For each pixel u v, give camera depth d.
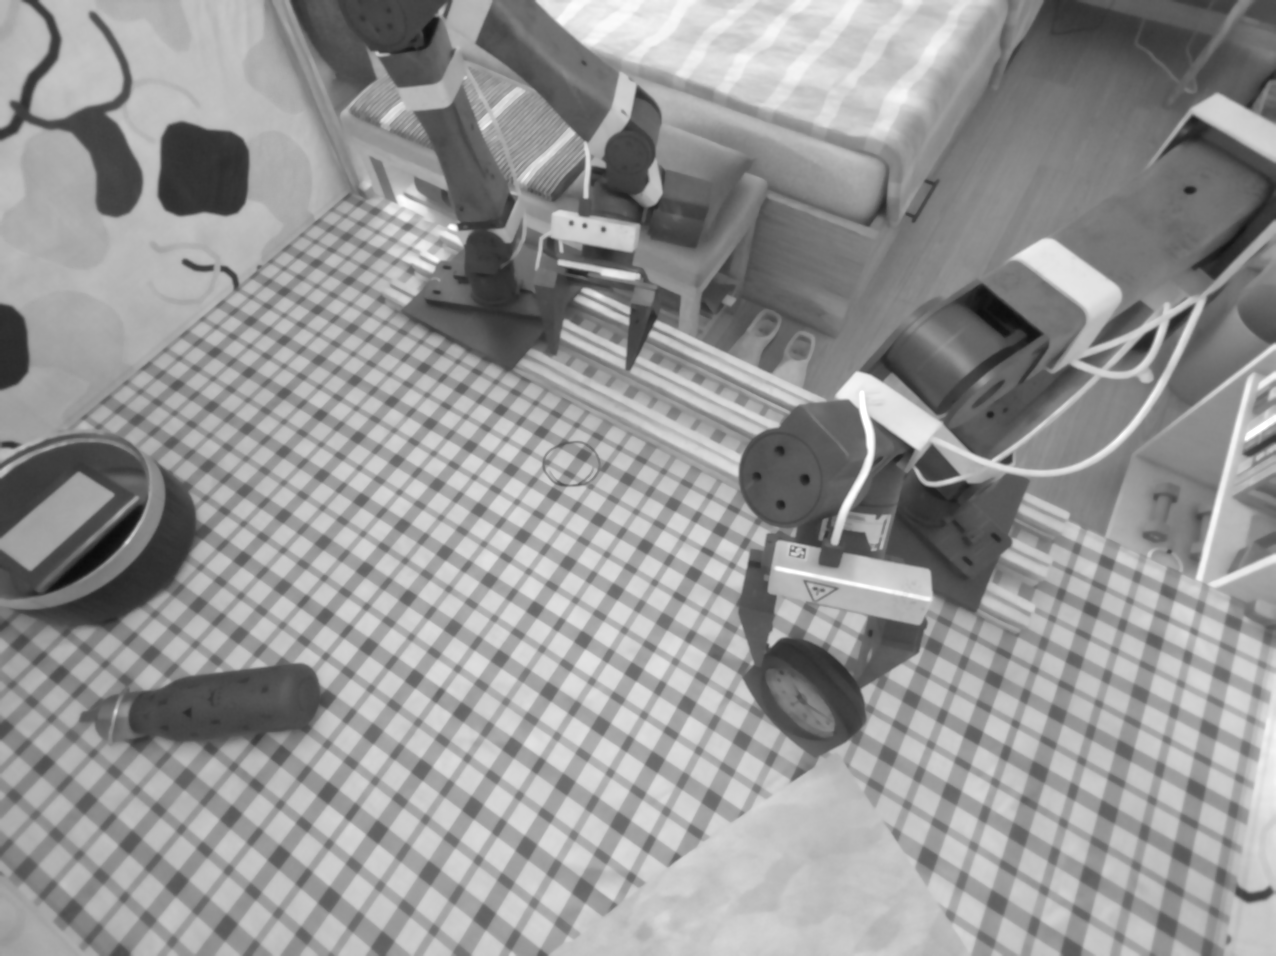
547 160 1.683
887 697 0.726
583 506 0.836
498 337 0.915
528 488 0.848
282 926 0.638
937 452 0.666
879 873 0.647
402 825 0.675
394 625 0.769
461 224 0.813
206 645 0.762
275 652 0.757
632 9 1.831
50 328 0.824
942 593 0.741
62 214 0.780
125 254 0.857
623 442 0.878
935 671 0.738
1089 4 2.787
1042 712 0.718
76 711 0.731
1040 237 2.192
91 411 0.910
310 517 0.834
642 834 0.669
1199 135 0.441
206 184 0.901
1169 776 0.688
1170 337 1.998
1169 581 0.783
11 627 0.775
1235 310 1.696
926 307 0.408
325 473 0.862
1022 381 0.427
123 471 0.837
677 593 0.782
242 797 0.689
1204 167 0.416
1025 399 0.592
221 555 0.812
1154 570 0.789
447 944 0.629
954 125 1.852
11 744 0.716
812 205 1.746
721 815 0.675
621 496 0.842
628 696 0.730
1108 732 0.708
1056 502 1.755
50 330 0.825
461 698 0.731
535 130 1.749
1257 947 0.595
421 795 0.687
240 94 0.885
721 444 0.875
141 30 0.763
